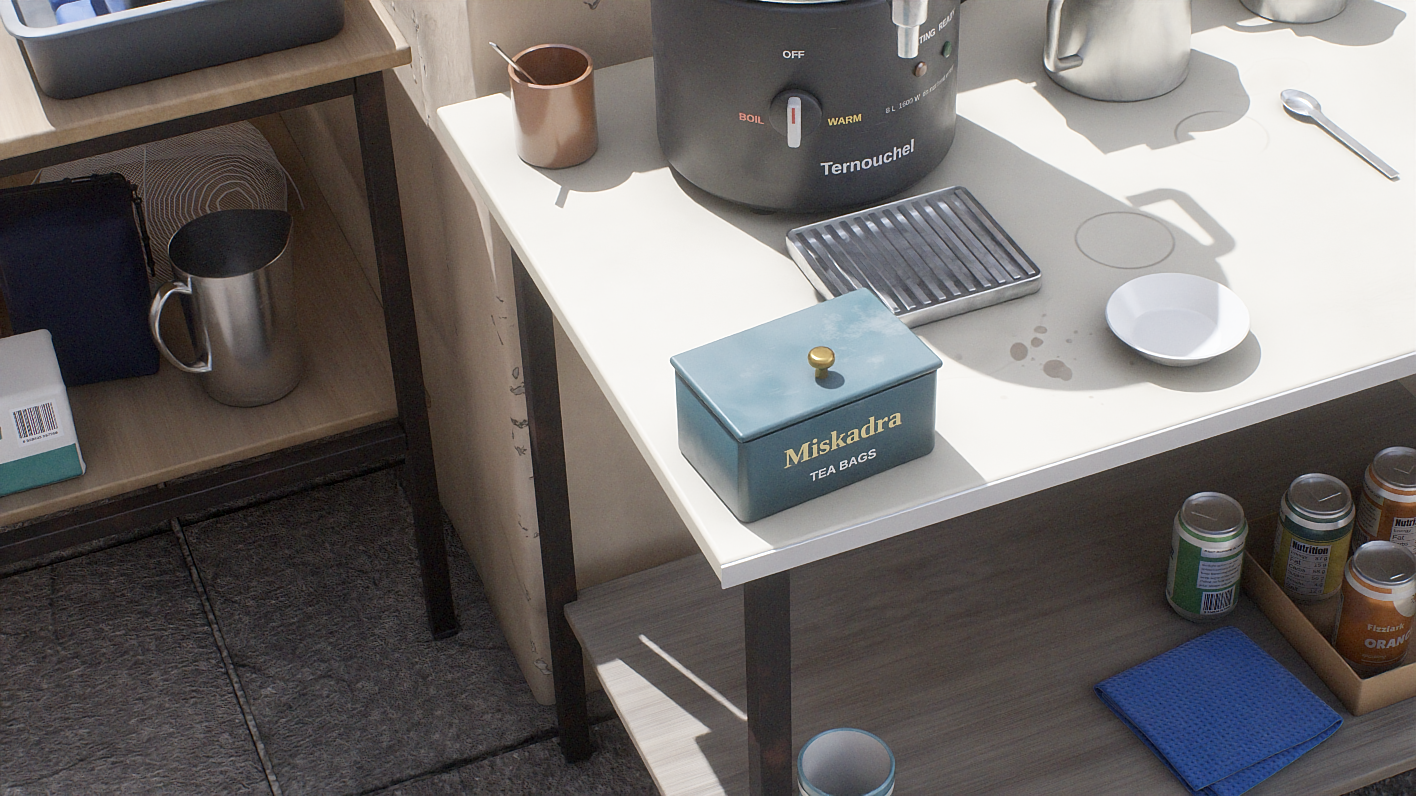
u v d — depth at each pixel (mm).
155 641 2559
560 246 1816
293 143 2750
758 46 1731
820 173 1792
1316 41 2012
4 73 2074
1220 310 1711
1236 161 1878
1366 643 2132
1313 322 1716
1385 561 2114
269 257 2385
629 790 2378
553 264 1799
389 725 2455
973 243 1800
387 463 2777
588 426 2273
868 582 2282
